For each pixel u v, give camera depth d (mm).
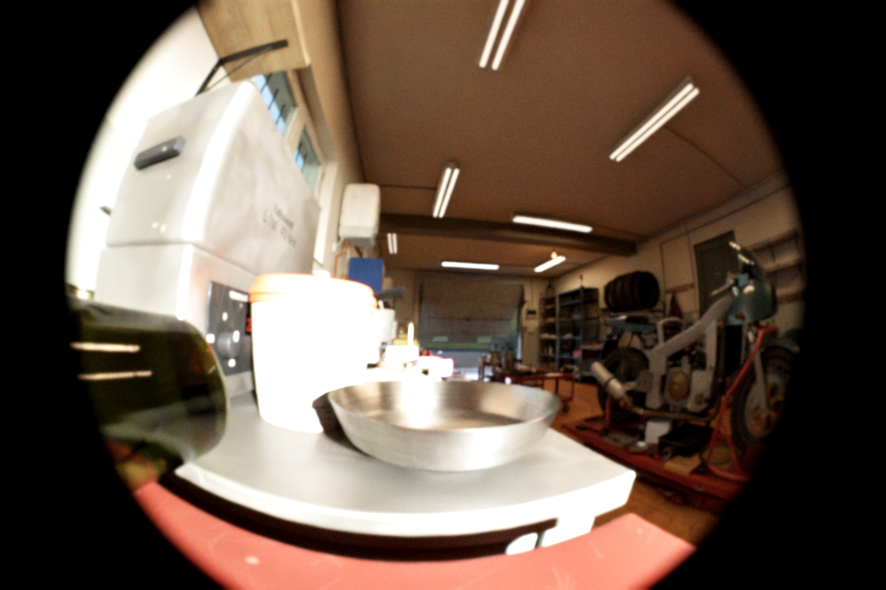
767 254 1545
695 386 1072
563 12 903
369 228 1946
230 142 174
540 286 7627
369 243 2082
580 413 3092
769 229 1469
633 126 1716
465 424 203
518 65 1408
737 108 882
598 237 4284
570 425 2117
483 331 8161
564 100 1654
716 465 694
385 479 131
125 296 131
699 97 1066
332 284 209
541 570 53
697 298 2888
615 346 2186
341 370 210
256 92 187
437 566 61
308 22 723
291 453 143
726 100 899
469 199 3451
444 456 119
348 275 2472
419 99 1810
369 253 3889
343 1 902
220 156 167
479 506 105
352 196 1957
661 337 1438
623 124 1733
